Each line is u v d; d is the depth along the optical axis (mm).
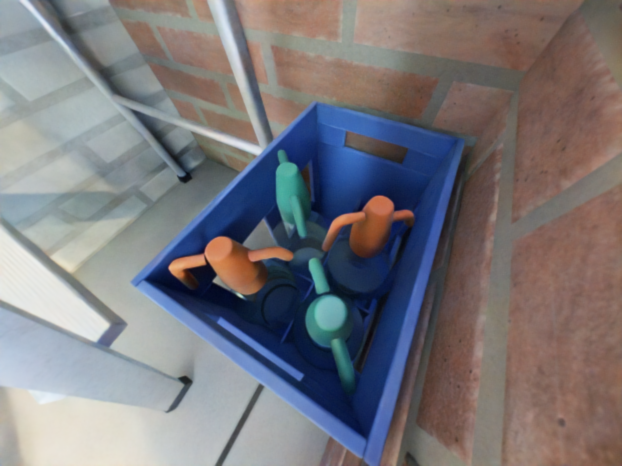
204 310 185
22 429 341
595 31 123
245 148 315
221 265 157
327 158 367
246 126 459
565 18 162
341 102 308
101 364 201
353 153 330
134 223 558
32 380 157
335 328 126
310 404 119
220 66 363
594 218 72
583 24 138
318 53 270
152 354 393
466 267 144
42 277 244
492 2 173
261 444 323
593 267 66
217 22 173
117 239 533
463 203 202
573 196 87
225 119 476
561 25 166
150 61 446
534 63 186
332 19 234
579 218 78
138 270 485
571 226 79
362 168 345
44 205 403
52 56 343
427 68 228
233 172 652
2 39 300
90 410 352
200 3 293
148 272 166
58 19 335
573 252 74
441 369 121
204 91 435
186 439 329
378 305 417
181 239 181
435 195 223
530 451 61
